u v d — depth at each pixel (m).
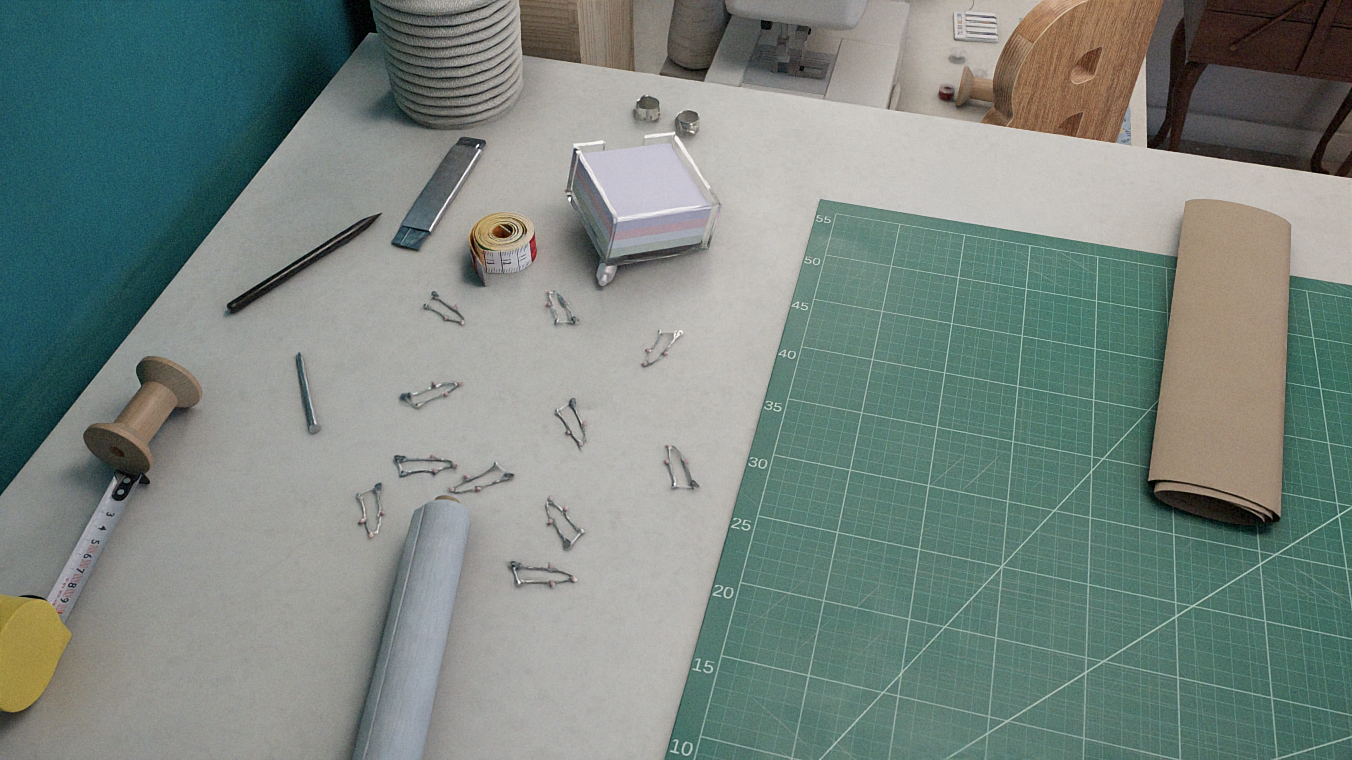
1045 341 0.845
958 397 0.809
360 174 0.973
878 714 0.652
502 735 0.646
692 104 1.042
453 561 0.692
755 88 1.224
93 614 0.695
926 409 0.802
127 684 0.665
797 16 1.148
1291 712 0.655
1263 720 0.651
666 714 0.655
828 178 0.973
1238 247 0.883
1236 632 0.688
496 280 0.889
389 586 0.709
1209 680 0.667
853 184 0.968
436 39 0.947
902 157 0.993
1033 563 0.719
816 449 0.778
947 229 0.926
